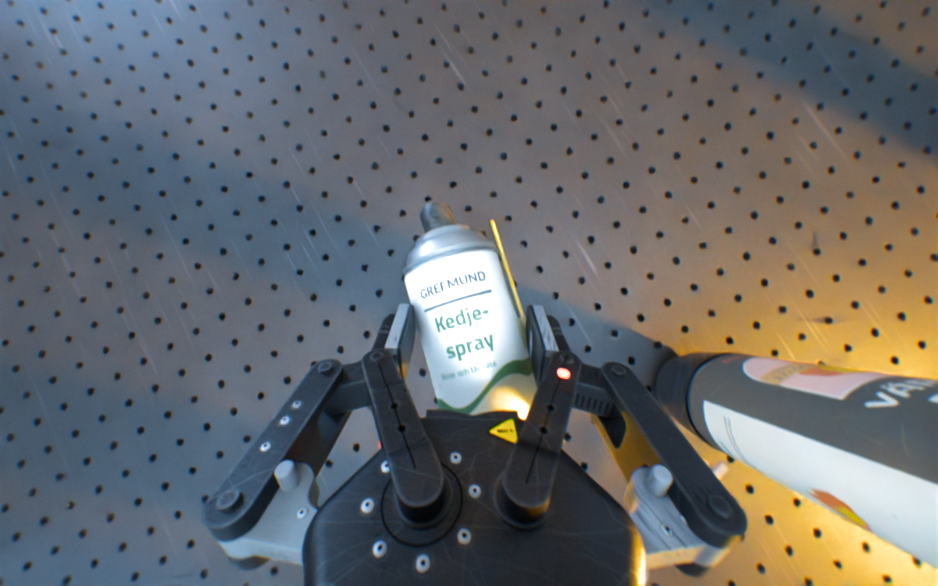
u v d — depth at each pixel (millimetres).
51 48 308
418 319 169
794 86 280
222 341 275
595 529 79
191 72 300
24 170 297
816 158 273
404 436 93
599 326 266
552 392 108
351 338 272
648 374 261
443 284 158
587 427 258
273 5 304
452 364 154
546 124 284
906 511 103
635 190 275
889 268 262
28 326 282
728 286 265
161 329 278
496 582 70
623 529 79
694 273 267
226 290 279
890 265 262
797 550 245
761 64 282
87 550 262
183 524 262
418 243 179
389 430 95
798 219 268
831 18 284
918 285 260
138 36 306
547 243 274
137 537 262
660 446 97
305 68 297
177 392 272
